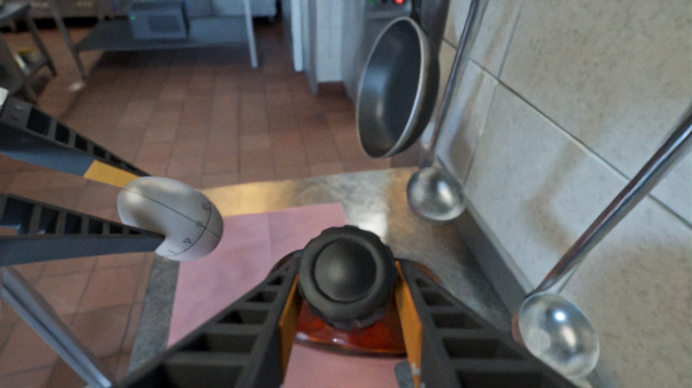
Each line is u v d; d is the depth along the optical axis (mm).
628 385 309
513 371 72
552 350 260
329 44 2697
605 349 328
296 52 3133
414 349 93
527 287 411
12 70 2456
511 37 405
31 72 2739
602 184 312
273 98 2861
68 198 1905
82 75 3031
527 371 72
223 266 483
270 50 3693
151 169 2116
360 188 618
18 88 2452
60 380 1214
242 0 4023
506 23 409
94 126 2467
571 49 327
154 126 2491
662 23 252
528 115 391
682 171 250
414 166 672
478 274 485
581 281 346
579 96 325
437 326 96
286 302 101
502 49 420
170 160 2188
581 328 258
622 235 299
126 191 239
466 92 505
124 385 67
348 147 2348
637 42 270
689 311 256
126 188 241
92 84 2971
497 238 472
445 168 584
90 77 3080
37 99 2747
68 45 2866
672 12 245
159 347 398
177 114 2625
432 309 96
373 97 548
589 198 327
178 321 421
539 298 267
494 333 85
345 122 2597
